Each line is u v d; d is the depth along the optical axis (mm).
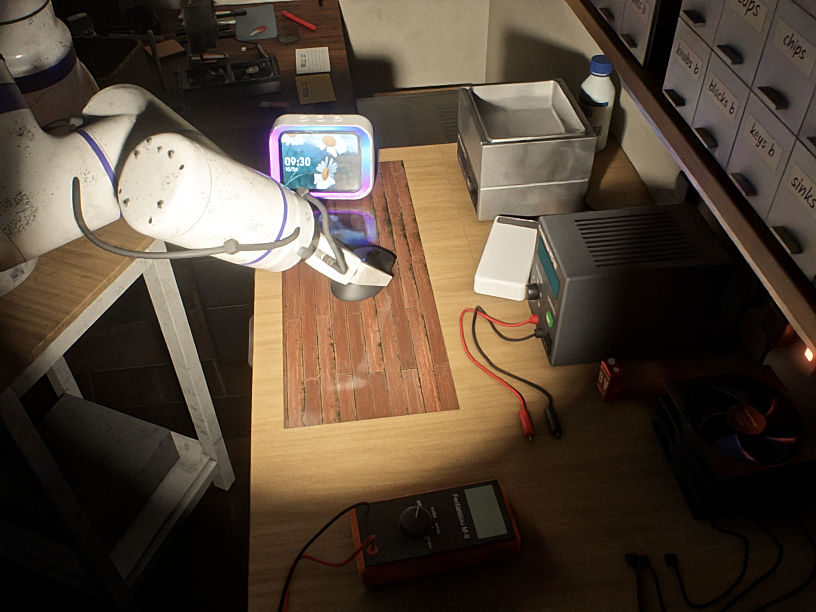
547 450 810
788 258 512
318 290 1000
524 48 1783
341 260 839
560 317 834
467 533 703
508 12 1896
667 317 856
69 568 1476
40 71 1013
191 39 1662
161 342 2132
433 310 969
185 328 1415
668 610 680
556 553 723
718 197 579
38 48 1006
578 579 703
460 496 732
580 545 729
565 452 808
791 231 505
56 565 1480
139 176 698
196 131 780
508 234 1037
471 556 696
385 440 823
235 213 723
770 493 734
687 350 901
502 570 711
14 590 1599
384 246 1065
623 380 880
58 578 1474
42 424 1610
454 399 862
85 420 1617
